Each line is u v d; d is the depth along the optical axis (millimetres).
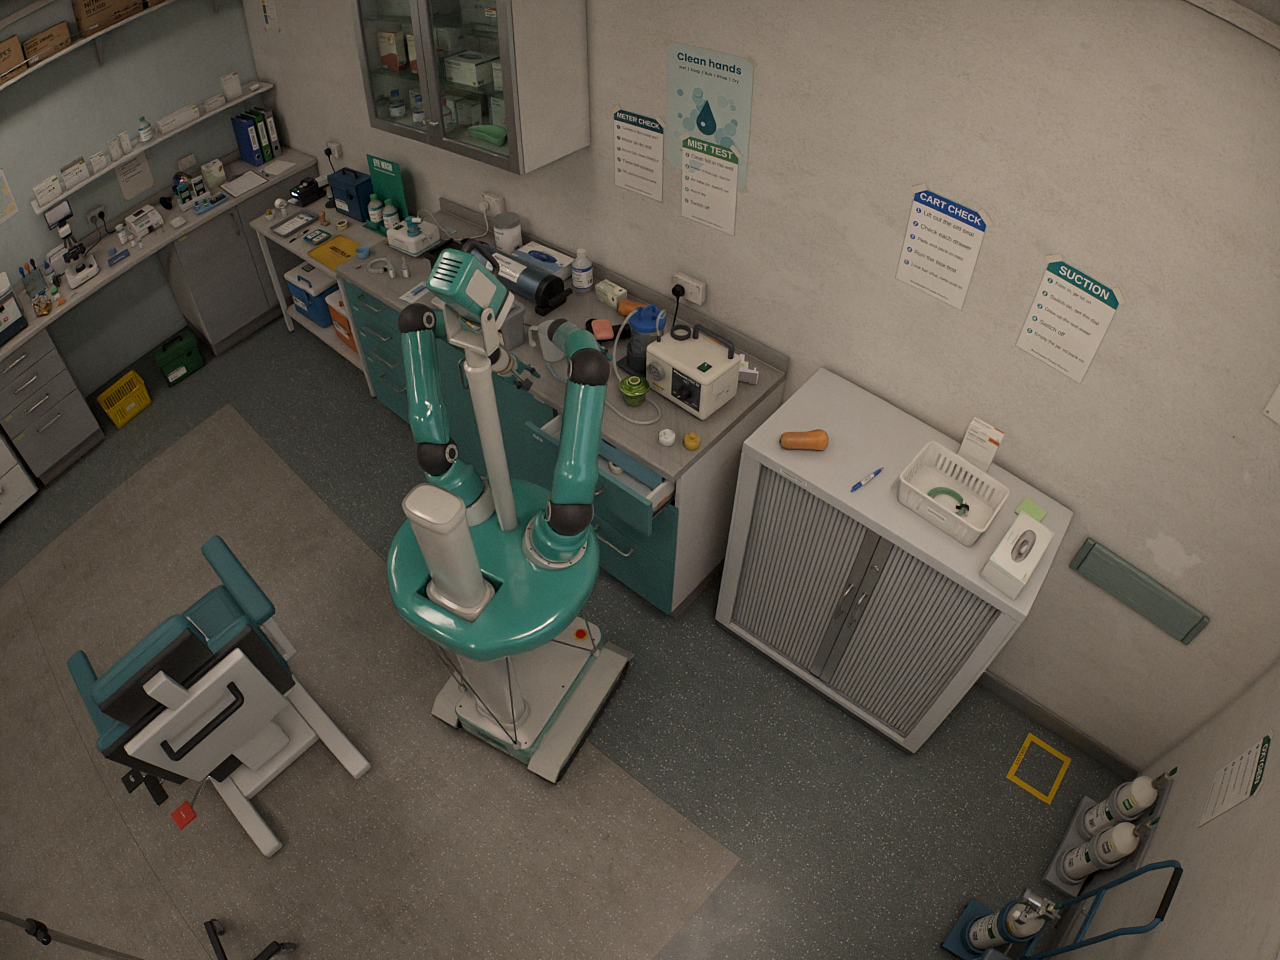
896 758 2427
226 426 3545
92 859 2027
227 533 3085
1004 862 2128
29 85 2452
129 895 1963
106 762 2307
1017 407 1850
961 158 1537
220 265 3589
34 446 3068
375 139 3187
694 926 2067
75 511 3162
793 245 2065
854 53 1542
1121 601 1918
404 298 2688
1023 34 1223
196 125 3483
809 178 1880
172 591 2868
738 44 1736
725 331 2454
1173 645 1835
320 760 2416
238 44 3375
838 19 1504
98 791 2219
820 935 2025
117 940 1833
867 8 1434
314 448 3428
